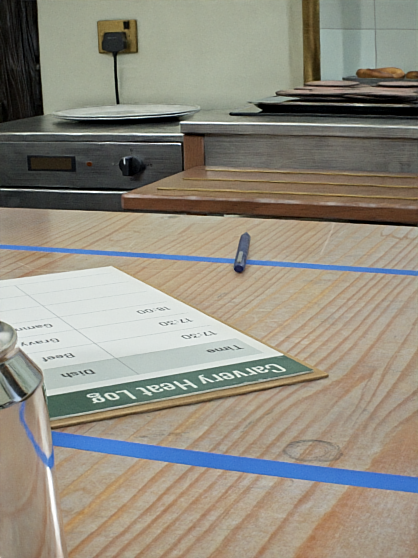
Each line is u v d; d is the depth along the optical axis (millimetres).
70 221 1012
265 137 1328
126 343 607
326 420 493
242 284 754
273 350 588
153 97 2084
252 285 750
